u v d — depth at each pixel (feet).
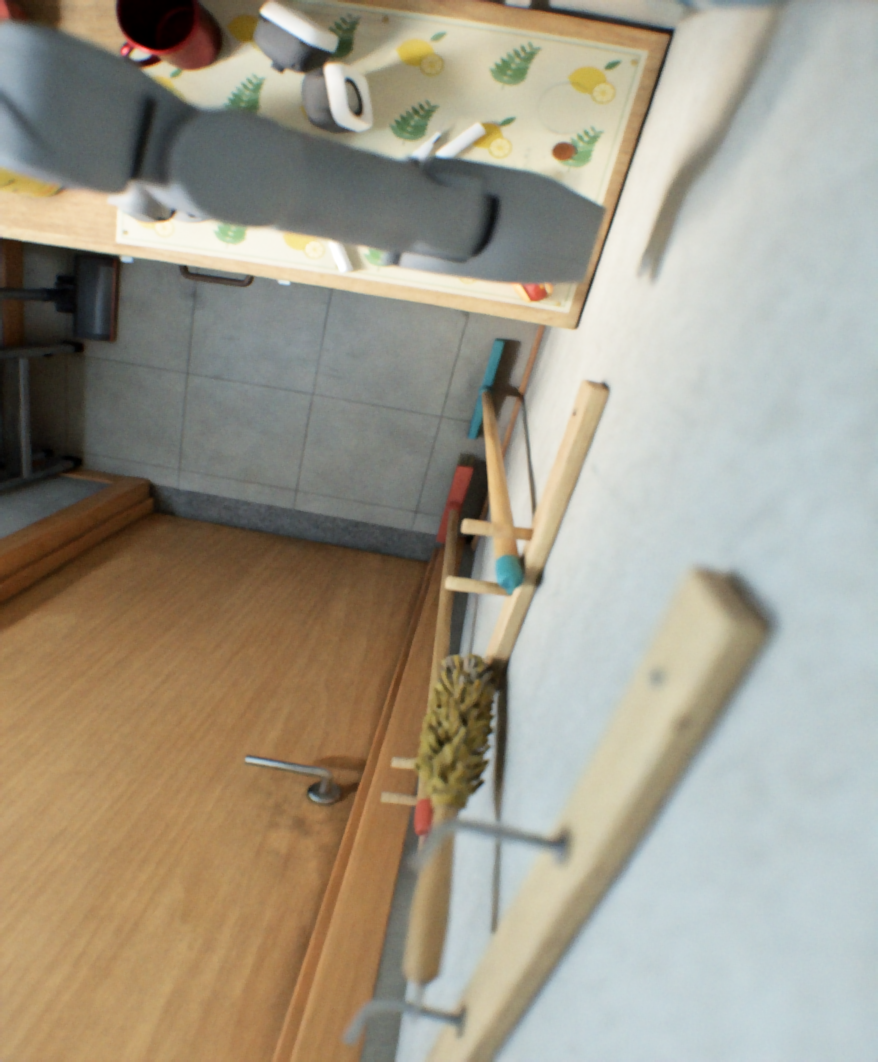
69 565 5.104
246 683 4.096
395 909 2.426
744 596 0.629
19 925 2.378
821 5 0.853
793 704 0.510
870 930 0.360
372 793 2.932
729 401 0.832
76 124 0.921
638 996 0.599
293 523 6.354
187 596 4.982
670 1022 0.531
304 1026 1.923
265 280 5.335
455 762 1.593
